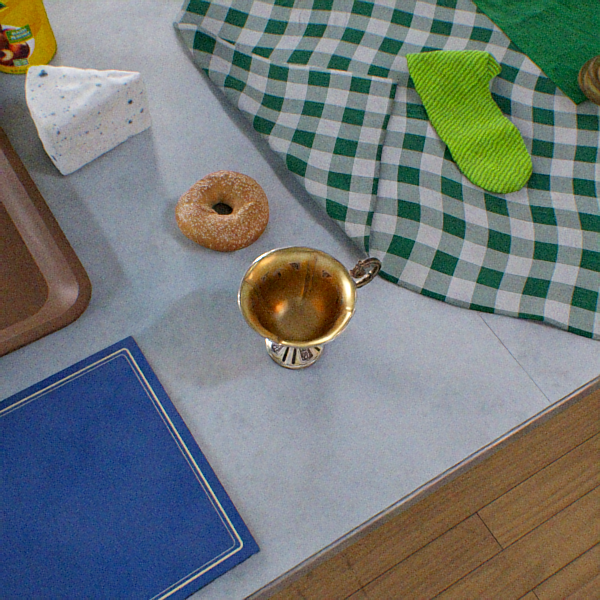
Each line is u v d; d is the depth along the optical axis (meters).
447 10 0.916
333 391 0.679
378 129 0.822
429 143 0.819
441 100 0.837
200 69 0.854
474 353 0.704
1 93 0.823
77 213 0.756
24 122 0.806
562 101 0.856
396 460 0.652
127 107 0.768
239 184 0.748
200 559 0.602
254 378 0.682
